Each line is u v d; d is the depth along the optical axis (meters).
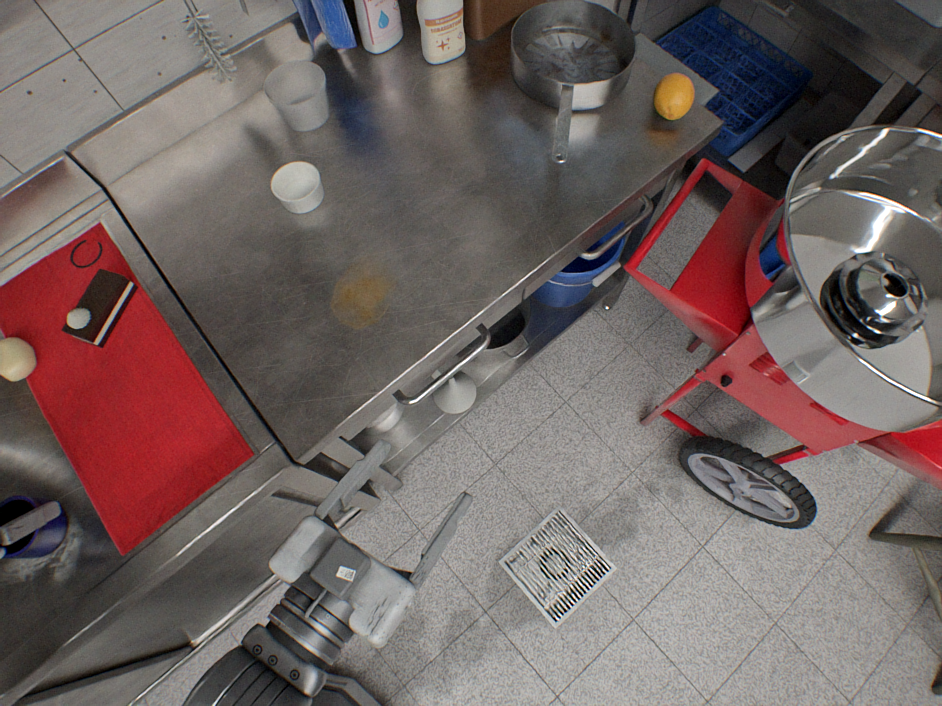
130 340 0.830
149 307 0.851
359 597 0.393
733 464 1.365
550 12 1.036
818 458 1.629
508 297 0.879
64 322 0.841
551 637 1.449
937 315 0.906
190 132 0.978
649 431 1.660
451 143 0.969
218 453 0.767
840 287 0.886
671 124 0.991
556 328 1.545
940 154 0.865
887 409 0.749
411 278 0.868
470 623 1.461
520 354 1.385
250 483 0.749
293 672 0.362
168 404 0.792
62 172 0.859
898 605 1.470
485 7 0.991
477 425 1.664
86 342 0.828
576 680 1.409
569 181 0.939
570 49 1.052
